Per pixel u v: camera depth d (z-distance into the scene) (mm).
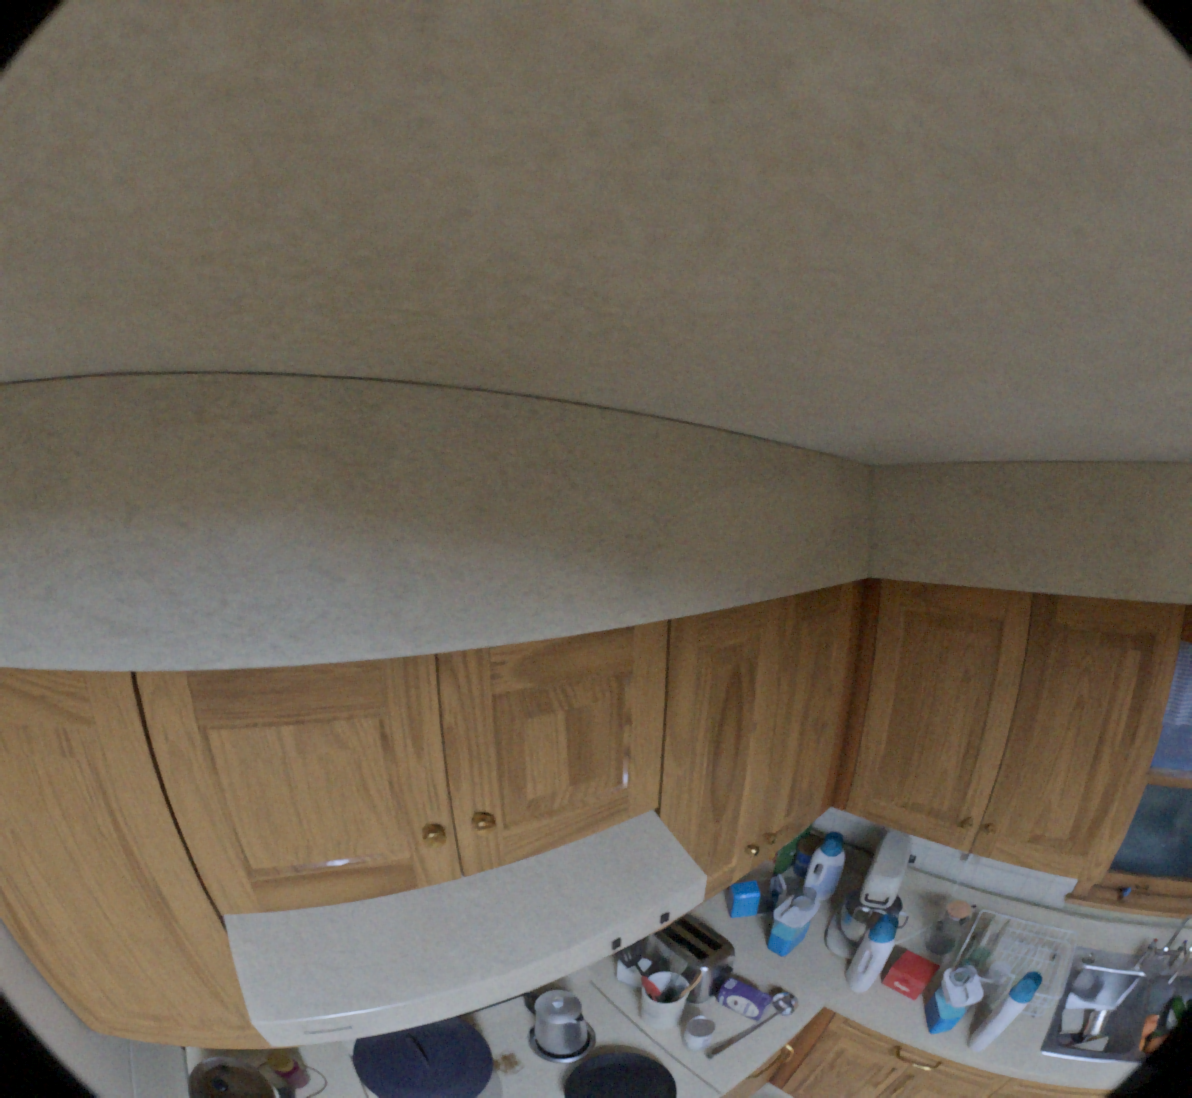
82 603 276
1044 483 776
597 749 698
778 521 900
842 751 1246
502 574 571
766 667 946
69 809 235
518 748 620
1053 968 496
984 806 845
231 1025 289
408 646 504
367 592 476
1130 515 584
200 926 318
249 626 398
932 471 1030
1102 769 582
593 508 645
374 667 504
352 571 466
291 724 447
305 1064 464
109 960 188
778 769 1018
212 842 360
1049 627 775
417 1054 497
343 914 449
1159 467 508
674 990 888
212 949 318
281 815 423
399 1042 534
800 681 1047
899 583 1136
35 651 228
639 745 746
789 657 999
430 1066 486
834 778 1237
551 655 644
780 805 1058
